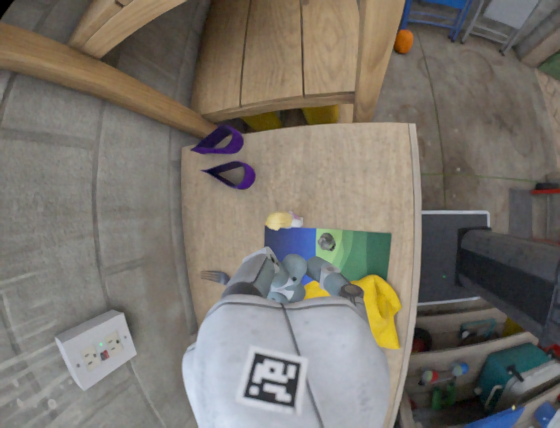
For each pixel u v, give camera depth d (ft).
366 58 0.773
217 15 1.348
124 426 0.647
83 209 0.700
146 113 1.011
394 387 1.416
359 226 1.332
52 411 0.265
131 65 0.813
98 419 0.506
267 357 0.190
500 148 3.581
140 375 0.923
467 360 2.645
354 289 0.495
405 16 3.000
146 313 1.096
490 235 2.474
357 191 1.311
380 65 0.817
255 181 1.393
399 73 3.749
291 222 1.021
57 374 0.392
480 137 3.642
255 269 0.341
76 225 0.660
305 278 1.407
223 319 0.220
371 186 1.296
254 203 1.409
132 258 1.035
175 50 1.155
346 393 0.181
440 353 2.700
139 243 1.097
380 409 0.186
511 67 3.166
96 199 0.784
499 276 2.083
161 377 1.093
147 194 1.161
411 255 1.304
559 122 3.059
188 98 1.454
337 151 1.301
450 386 2.610
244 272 0.330
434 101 3.730
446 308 4.140
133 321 0.979
